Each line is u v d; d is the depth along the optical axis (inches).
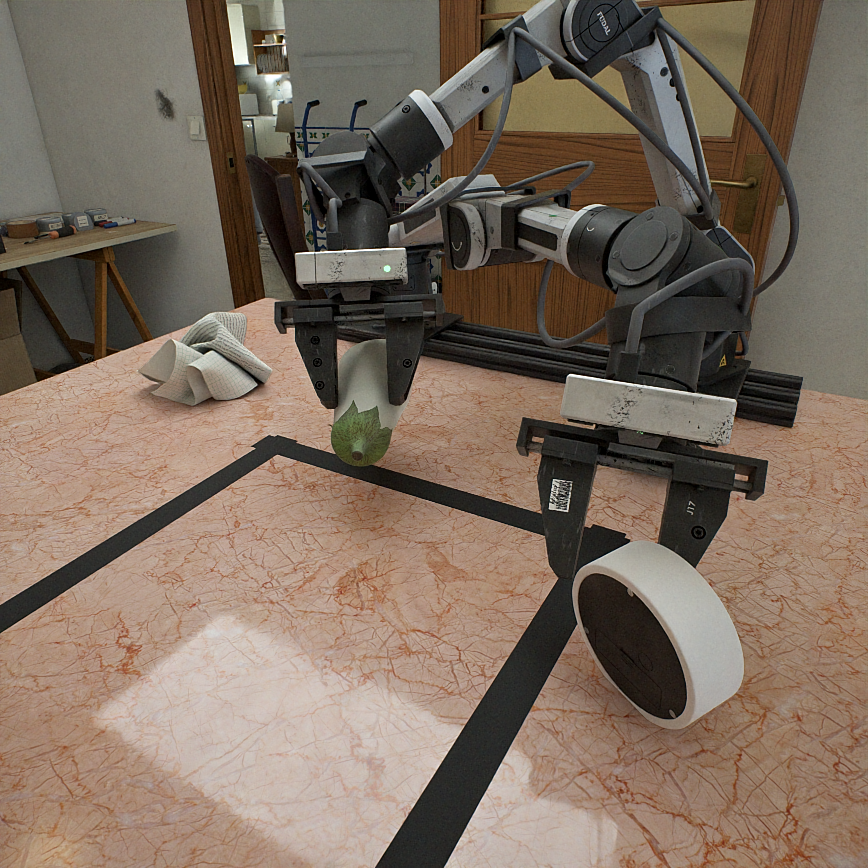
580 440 17.18
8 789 14.16
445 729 15.31
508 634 17.91
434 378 33.58
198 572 20.41
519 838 13.07
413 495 24.03
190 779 14.30
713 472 15.43
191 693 16.33
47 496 24.38
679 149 25.58
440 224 29.28
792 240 21.80
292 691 16.34
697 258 16.65
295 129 168.32
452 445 27.33
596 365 33.29
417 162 24.15
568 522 16.16
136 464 26.36
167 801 13.87
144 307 116.76
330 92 159.58
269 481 25.06
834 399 30.64
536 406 30.49
